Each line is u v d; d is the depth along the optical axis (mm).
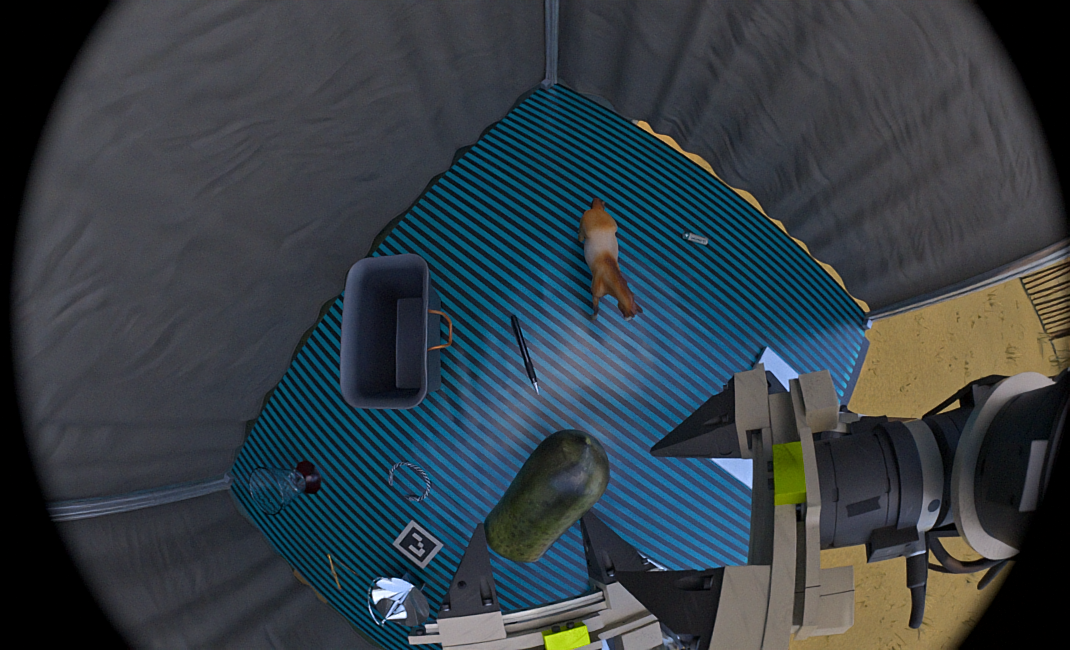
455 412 539
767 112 425
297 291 497
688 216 609
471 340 564
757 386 181
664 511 499
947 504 63
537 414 538
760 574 94
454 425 535
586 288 580
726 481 506
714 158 610
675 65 477
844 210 455
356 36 292
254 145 280
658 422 532
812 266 588
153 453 292
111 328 188
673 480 510
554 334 565
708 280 582
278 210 366
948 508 61
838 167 403
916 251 370
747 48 360
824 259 576
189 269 278
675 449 203
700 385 543
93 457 170
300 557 472
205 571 291
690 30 396
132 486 255
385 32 310
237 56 190
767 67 367
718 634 82
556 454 193
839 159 387
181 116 174
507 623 171
